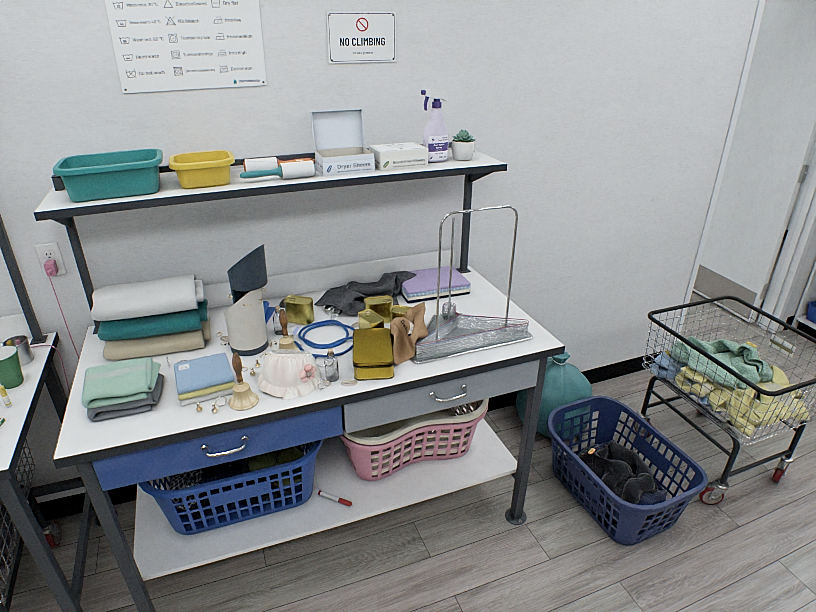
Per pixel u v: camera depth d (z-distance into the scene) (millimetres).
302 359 1524
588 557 2022
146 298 1620
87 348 1728
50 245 1699
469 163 1871
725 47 2328
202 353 1709
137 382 1425
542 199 2334
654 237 2690
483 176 1978
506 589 1908
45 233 1683
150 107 1638
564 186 2346
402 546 2071
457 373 1639
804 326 3492
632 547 2058
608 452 2377
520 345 1761
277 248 1997
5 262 1616
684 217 2706
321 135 1771
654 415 2766
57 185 1578
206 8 1570
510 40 1962
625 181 2459
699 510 2213
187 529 1832
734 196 3565
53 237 1697
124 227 1766
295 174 1663
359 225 2077
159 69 1597
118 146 1653
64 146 1596
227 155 1666
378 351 1611
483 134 2094
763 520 2157
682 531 2120
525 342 1777
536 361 1787
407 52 1849
